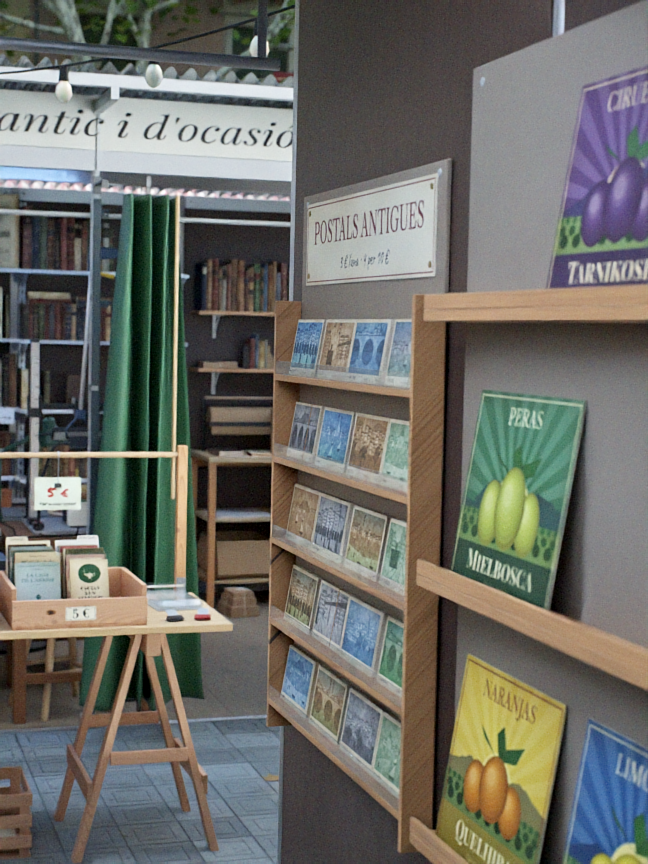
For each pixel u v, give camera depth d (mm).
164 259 5716
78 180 7867
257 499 9325
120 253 5742
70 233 8634
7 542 4730
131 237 5673
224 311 8930
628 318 1340
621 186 1425
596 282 1440
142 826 4886
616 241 1416
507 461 1683
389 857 2102
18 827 4548
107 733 4553
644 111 1406
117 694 4563
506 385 1719
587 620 1532
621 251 1404
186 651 6022
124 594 4782
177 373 5942
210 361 9008
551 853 1609
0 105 5780
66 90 4322
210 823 4658
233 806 5112
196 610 4775
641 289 1318
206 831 4657
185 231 9070
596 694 1513
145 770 5503
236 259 9177
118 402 5717
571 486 1566
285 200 9244
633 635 1443
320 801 2406
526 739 1643
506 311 1586
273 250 9244
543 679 1628
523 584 1596
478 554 1715
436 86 1940
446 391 1906
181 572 5041
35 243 8589
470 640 1817
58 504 4915
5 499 6892
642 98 1414
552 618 1482
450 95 1895
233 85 5654
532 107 1656
